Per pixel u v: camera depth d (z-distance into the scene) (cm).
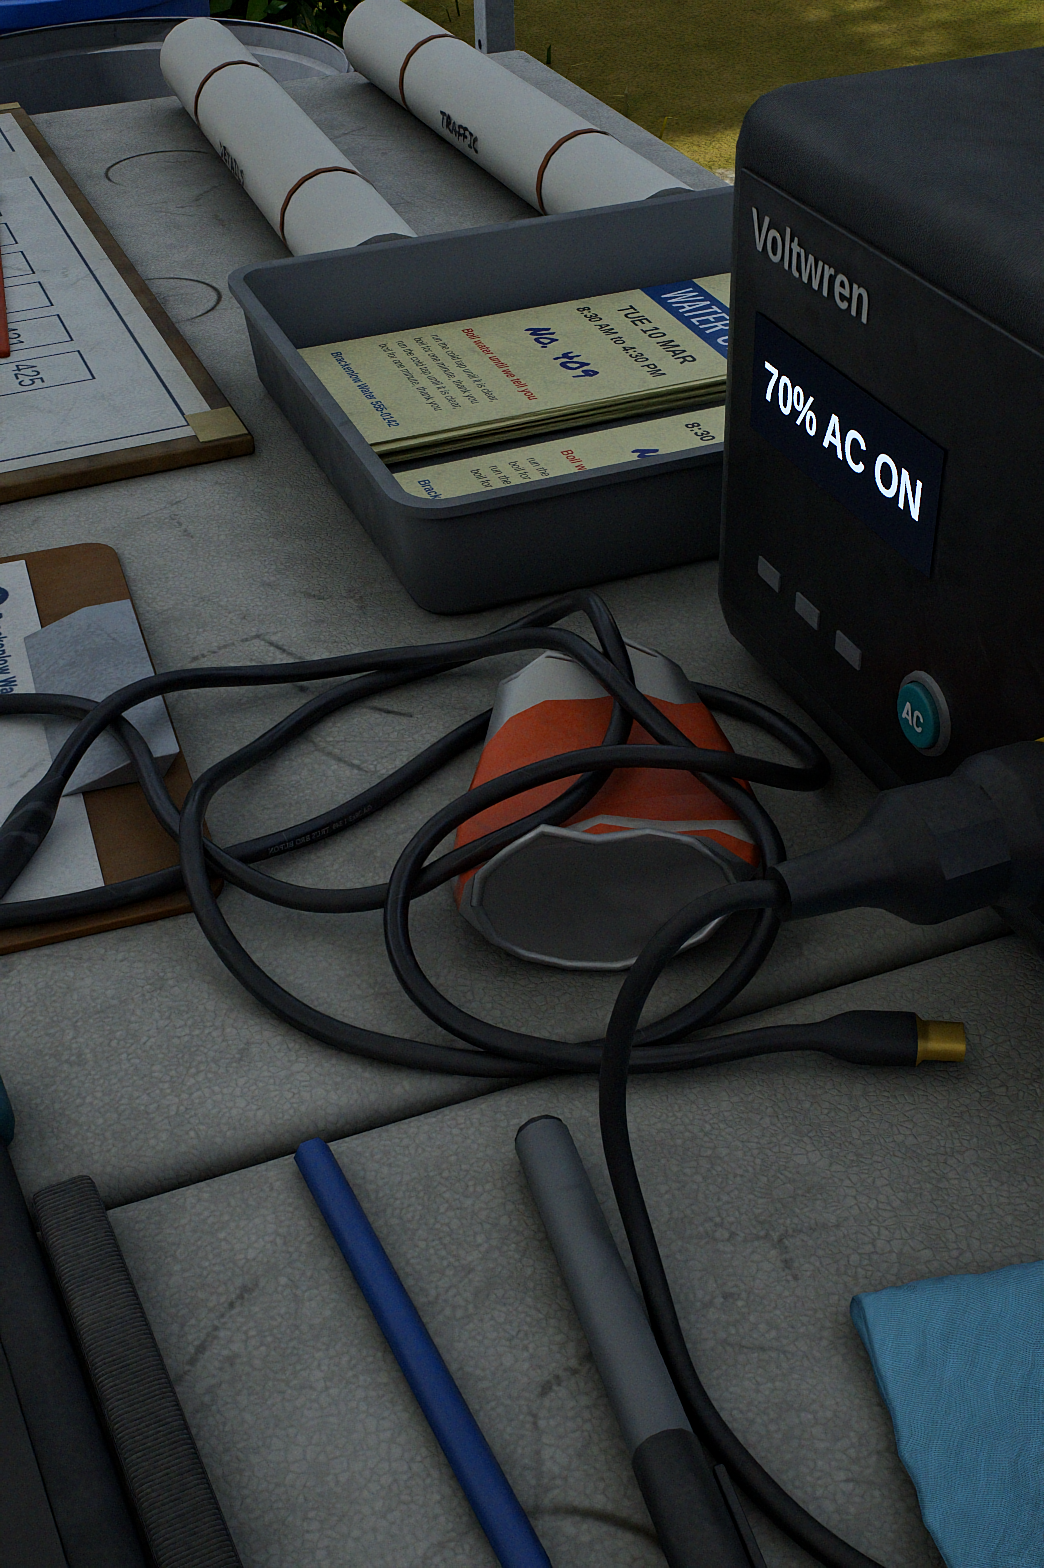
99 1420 38.3
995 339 42.5
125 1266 41.2
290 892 51.5
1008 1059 47.1
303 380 70.3
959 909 39.9
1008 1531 35.4
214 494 73.8
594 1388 39.5
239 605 66.6
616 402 76.8
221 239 97.5
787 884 38.9
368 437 74.2
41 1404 37.9
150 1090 47.0
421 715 60.6
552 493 62.9
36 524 72.1
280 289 80.9
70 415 78.0
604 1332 39.1
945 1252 42.2
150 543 70.6
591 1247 40.8
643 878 48.5
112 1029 48.9
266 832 55.7
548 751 55.0
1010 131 47.6
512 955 50.9
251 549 70.0
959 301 43.7
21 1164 45.1
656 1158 44.7
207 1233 43.2
